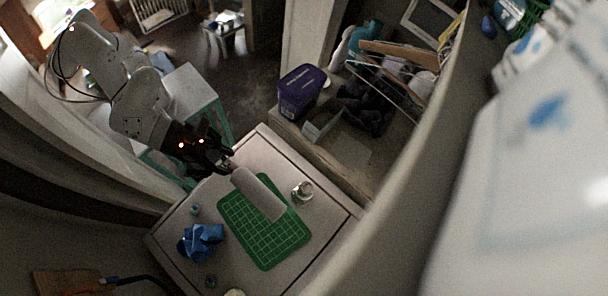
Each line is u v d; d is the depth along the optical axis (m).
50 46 1.313
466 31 0.156
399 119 0.901
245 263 0.611
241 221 0.660
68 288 0.161
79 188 0.375
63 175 0.313
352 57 0.948
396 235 0.063
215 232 0.595
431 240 0.063
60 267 0.199
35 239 0.164
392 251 0.061
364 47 0.490
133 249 0.564
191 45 2.193
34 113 0.176
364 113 0.814
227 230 0.645
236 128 1.805
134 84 0.300
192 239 0.597
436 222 0.066
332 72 0.951
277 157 0.760
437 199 0.069
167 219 0.628
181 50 2.148
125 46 0.449
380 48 0.457
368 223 0.067
